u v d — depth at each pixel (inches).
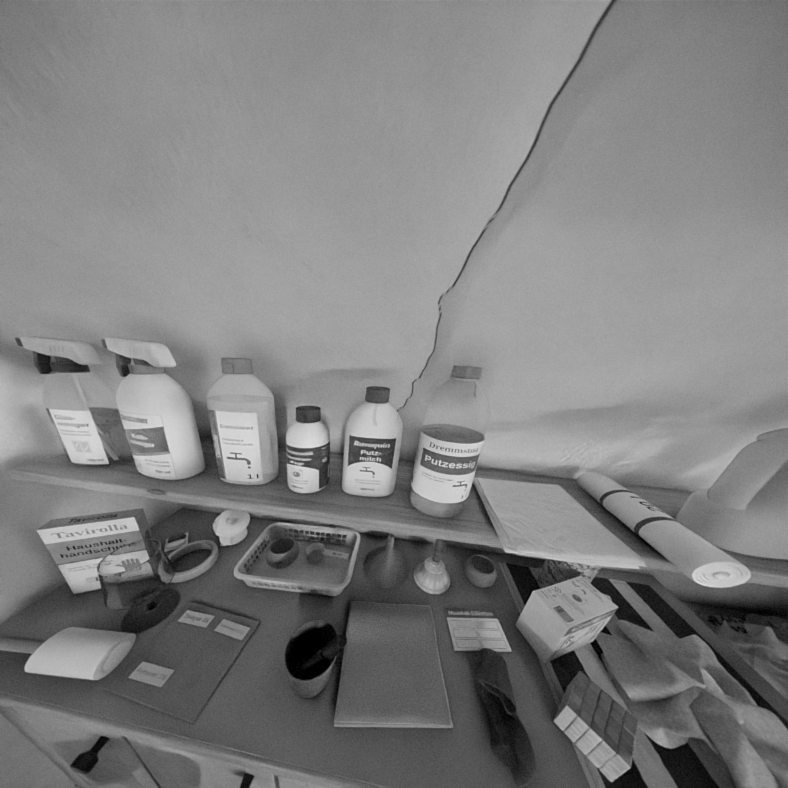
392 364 12.93
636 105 4.82
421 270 8.56
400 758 11.41
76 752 17.13
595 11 3.97
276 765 11.05
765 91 4.46
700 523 12.03
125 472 14.66
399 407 15.77
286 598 18.39
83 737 15.55
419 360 12.43
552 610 14.90
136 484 13.52
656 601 20.13
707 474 16.40
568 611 14.91
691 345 9.74
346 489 13.75
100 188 7.44
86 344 13.37
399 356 12.40
